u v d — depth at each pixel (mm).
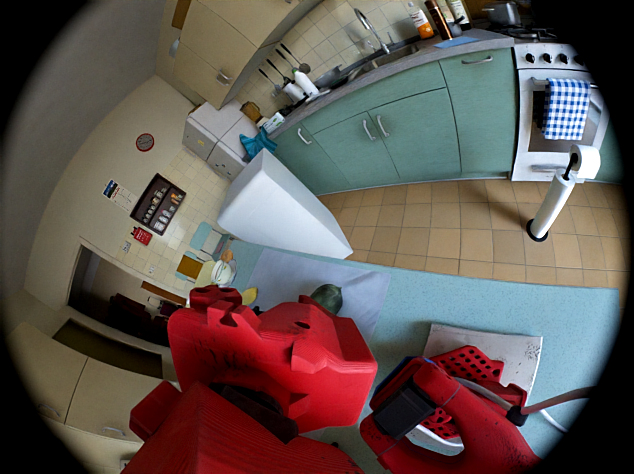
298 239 991
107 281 2310
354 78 663
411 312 193
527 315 83
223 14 453
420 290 199
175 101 1508
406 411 53
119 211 1257
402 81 532
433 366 65
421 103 584
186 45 657
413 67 446
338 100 774
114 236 1224
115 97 827
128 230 1351
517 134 378
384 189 1334
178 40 657
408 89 554
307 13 563
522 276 426
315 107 833
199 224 1999
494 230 623
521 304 95
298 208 849
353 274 284
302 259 387
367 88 645
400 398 60
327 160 1276
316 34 729
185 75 962
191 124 1234
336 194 1726
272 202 794
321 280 322
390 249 1056
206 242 2076
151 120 1352
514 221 540
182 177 1785
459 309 151
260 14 473
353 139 994
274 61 1024
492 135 478
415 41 529
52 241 575
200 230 1939
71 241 791
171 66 1086
